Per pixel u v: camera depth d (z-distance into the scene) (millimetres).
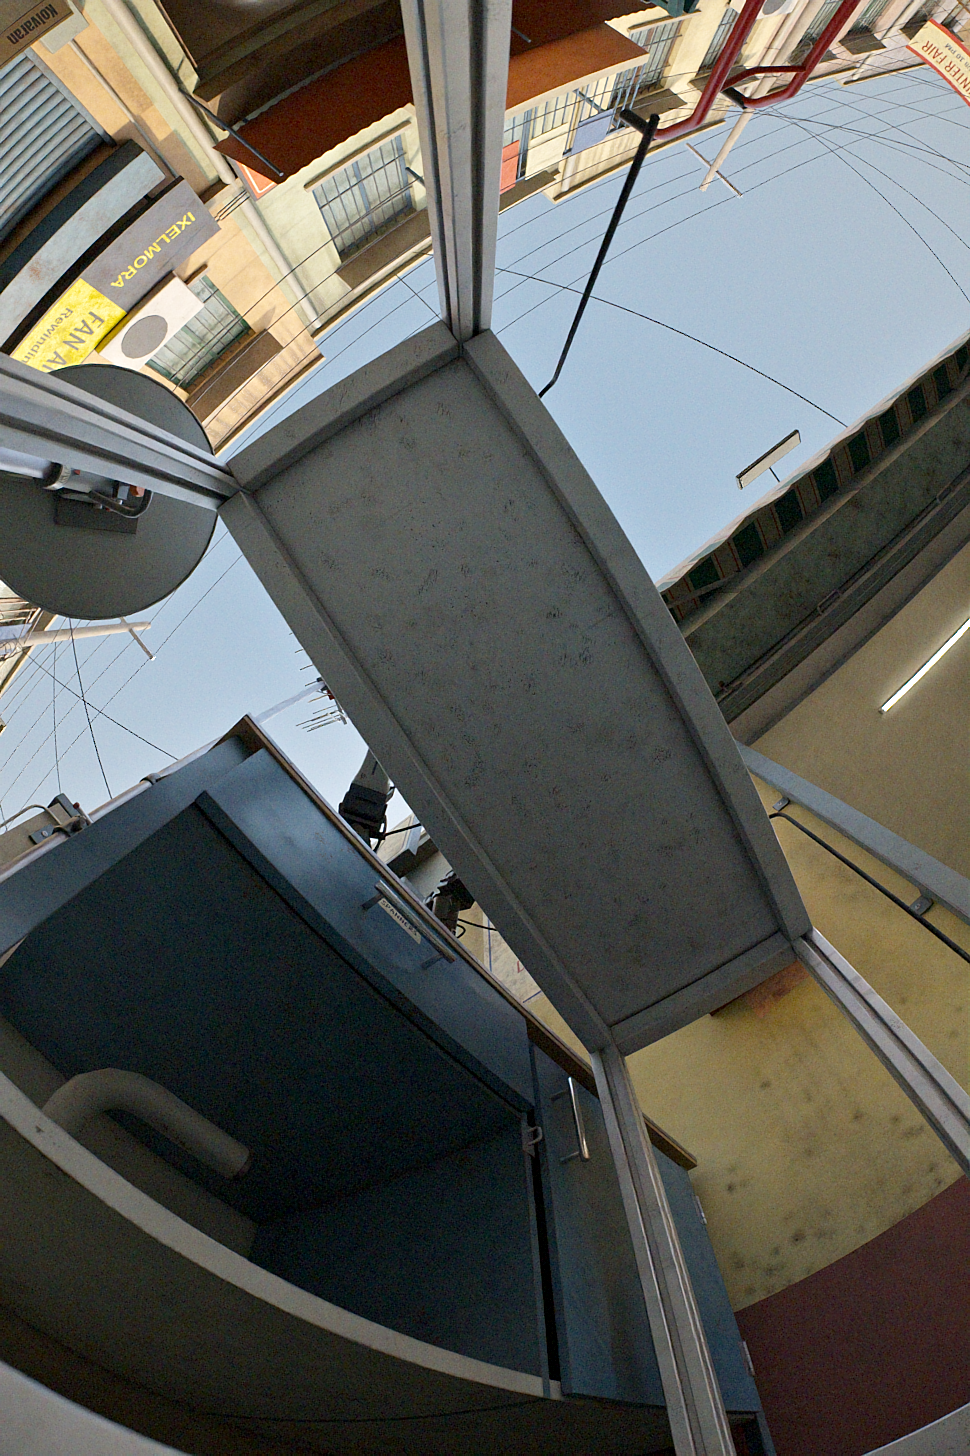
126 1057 565
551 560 608
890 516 2177
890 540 2241
